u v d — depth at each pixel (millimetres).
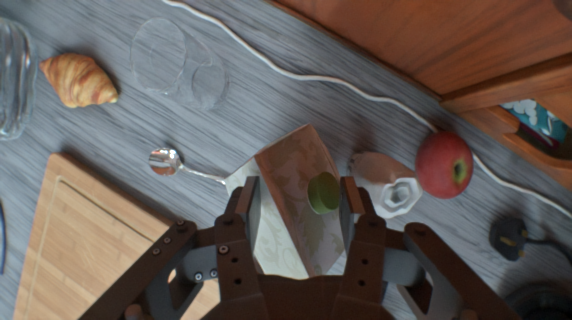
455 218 398
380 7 269
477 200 396
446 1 207
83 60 399
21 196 440
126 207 405
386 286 386
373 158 292
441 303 98
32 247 418
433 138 353
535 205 390
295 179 171
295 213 164
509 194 392
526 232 354
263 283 98
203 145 417
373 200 249
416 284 119
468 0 192
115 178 427
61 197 411
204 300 402
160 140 421
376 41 343
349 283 88
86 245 411
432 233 116
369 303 79
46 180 412
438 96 380
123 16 418
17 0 429
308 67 404
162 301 103
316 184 167
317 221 172
